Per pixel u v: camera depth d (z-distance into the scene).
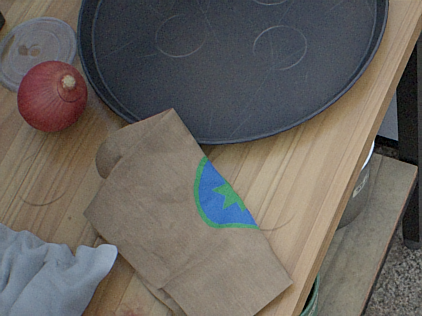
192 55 1.088
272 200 1.022
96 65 1.086
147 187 0.983
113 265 0.996
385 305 1.789
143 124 1.021
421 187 1.648
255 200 1.022
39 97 0.998
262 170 1.035
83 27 1.094
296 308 0.982
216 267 0.960
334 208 1.017
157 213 0.983
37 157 1.048
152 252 0.982
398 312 1.784
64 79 0.998
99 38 1.101
